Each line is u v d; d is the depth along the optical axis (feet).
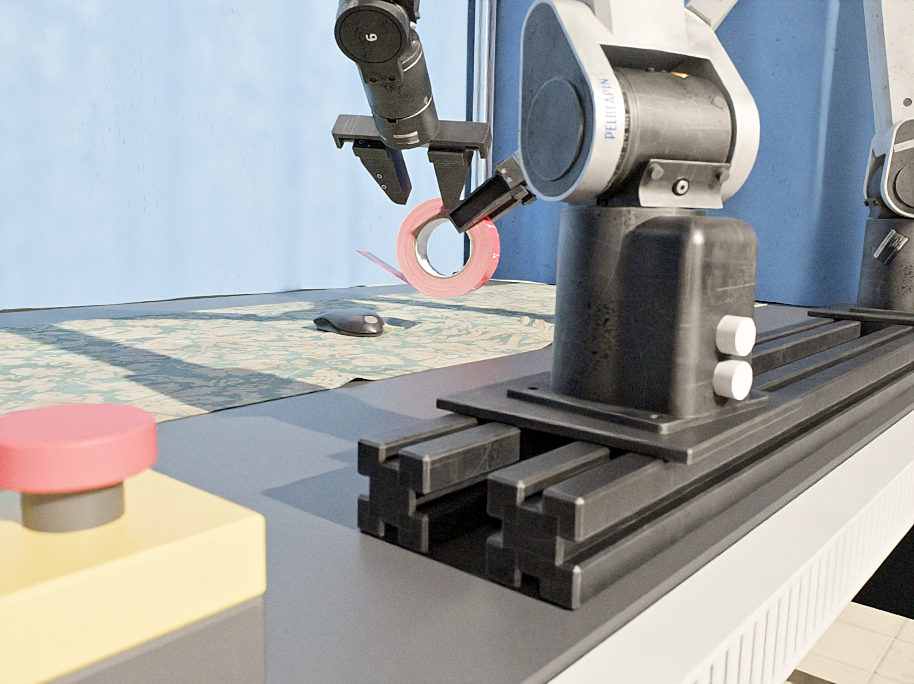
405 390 2.028
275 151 4.283
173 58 3.853
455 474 1.073
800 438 1.463
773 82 4.327
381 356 2.486
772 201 4.398
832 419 1.609
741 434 1.136
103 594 0.592
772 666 1.021
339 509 1.207
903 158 2.468
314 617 0.884
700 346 1.116
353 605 0.913
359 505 1.116
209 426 1.652
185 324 3.081
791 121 4.264
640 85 1.141
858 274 4.159
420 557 1.044
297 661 0.797
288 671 0.779
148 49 3.717
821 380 1.576
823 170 4.157
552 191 1.186
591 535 0.916
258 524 0.692
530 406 1.223
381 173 2.637
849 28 4.034
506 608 0.914
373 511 1.099
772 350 1.956
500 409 1.200
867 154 4.069
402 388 2.050
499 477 0.956
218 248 4.160
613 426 1.116
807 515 1.251
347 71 4.573
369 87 2.271
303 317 3.359
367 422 1.710
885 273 2.574
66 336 2.736
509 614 0.900
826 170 4.152
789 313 3.912
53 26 3.402
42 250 3.491
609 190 1.182
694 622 0.911
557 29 1.154
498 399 1.265
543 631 0.865
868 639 6.339
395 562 1.028
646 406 1.153
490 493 0.963
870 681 5.758
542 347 2.710
